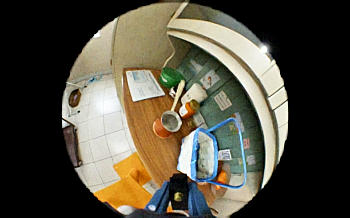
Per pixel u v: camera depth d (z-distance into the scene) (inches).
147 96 11.48
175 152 9.67
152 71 16.48
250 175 5.62
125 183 5.85
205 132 9.23
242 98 8.71
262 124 2.66
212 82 12.97
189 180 8.05
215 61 10.38
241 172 8.80
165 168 7.69
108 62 29.61
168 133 8.97
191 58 14.57
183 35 5.72
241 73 3.36
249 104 7.73
